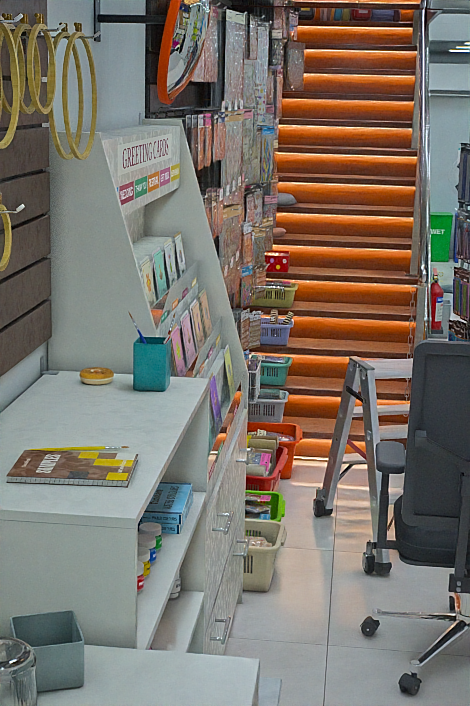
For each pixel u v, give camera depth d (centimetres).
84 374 254.8
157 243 361.6
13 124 187.5
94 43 300.1
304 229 666.3
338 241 641.1
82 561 180.1
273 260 627.5
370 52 762.5
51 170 258.3
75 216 260.1
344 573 433.7
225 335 383.4
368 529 477.7
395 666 364.6
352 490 523.8
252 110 509.9
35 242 247.9
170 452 209.6
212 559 305.2
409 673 360.4
